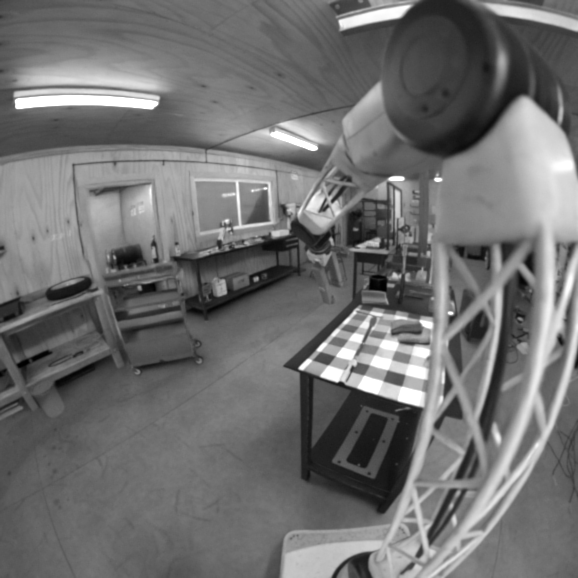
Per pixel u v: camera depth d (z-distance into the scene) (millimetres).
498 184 82
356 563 230
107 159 2202
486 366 171
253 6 635
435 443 1171
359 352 802
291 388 1915
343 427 1237
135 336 2147
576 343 80
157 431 1442
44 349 1894
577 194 63
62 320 2091
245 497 1008
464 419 1278
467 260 6065
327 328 1036
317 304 3623
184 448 1324
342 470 962
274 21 772
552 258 62
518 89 51
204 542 724
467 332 2330
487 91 61
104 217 4474
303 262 6419
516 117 58
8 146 1022
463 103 78
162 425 1504
